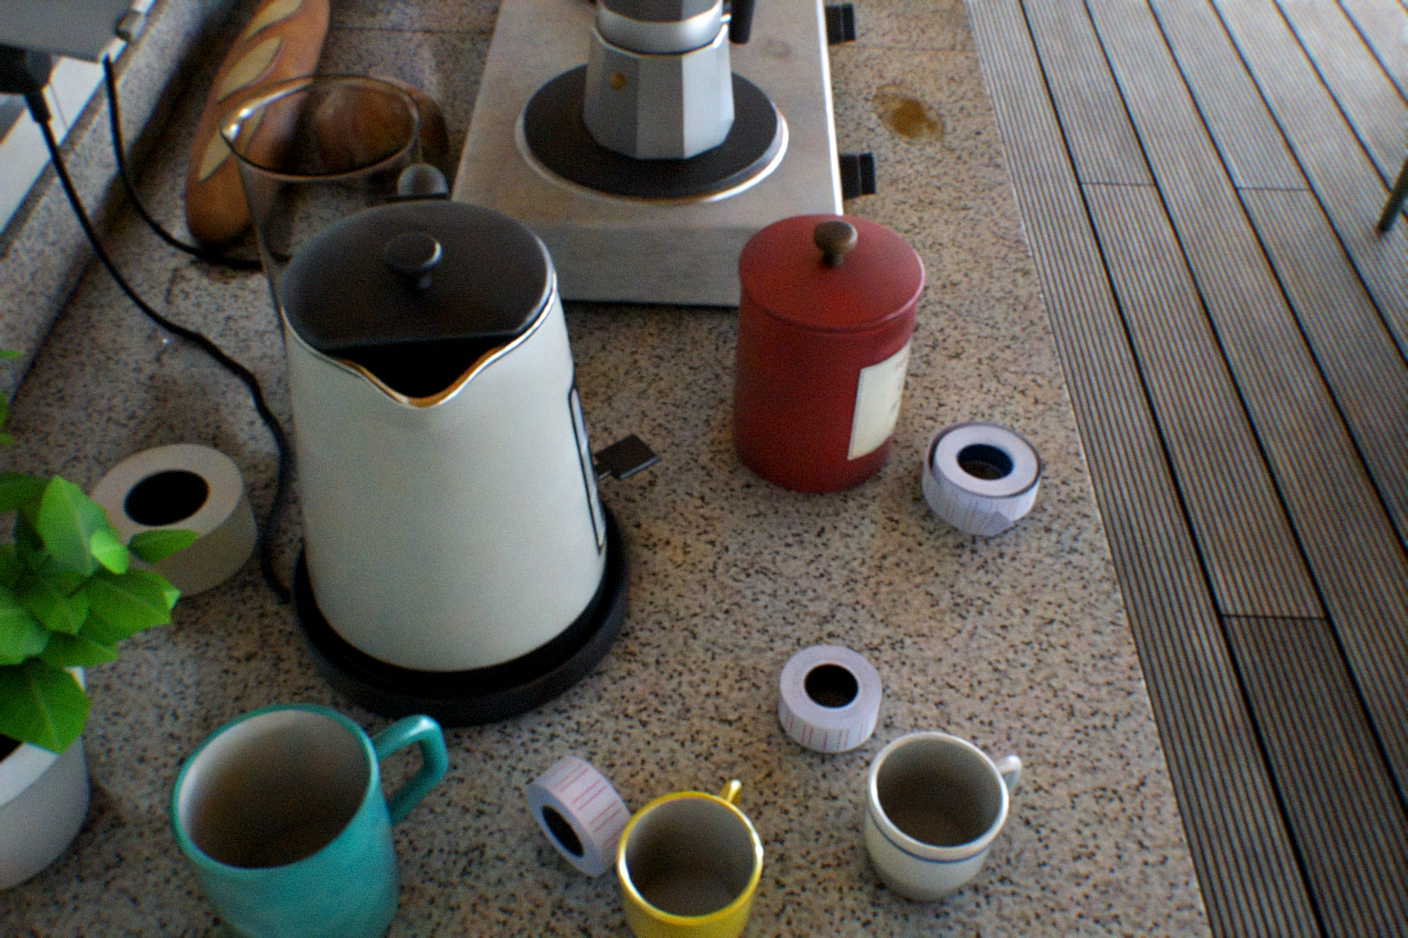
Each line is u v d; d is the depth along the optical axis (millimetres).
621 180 885
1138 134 2828
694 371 881
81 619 520
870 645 726
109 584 510
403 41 1180
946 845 637
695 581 755
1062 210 2618
